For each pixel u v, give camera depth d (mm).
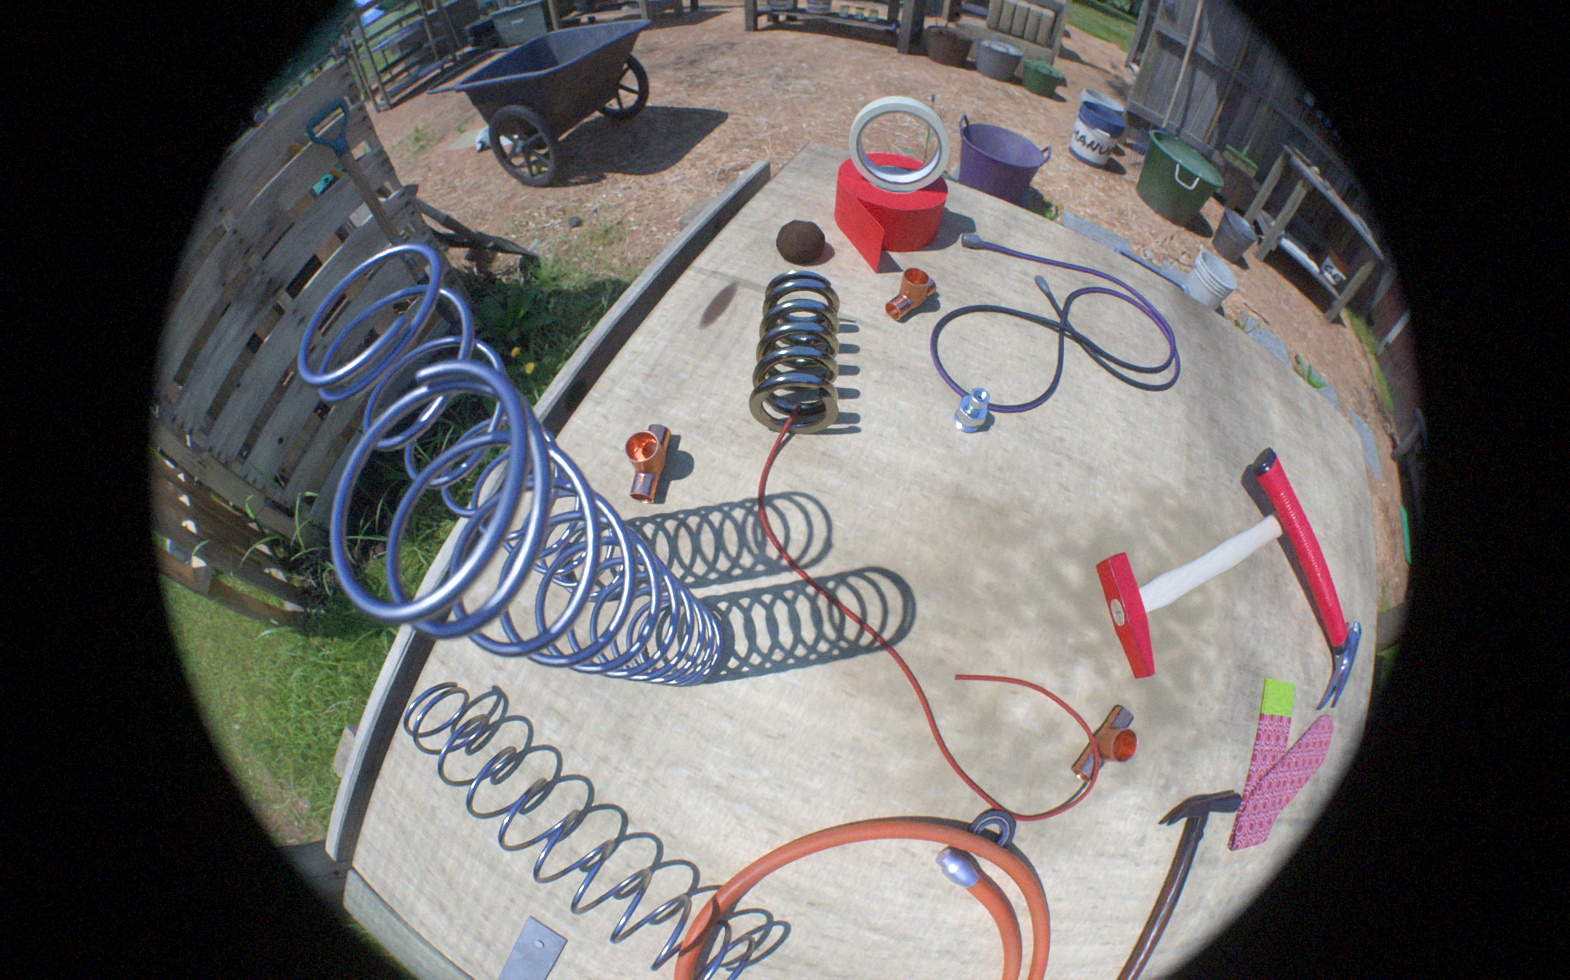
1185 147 1916
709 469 360
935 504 347
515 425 82
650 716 282
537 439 91
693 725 280
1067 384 398
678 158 2127
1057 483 354
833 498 350
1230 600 302
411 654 326
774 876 234
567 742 270
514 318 1638
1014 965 178
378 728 289
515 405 84
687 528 339
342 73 596
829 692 290
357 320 122
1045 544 332
